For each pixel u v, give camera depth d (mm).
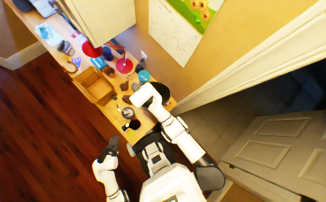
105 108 1084
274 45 300
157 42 719
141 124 1096
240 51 391
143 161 1576
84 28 544
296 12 251
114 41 1177
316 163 977
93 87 1105
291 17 261
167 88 898
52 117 1698
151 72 1145
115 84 1141
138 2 603
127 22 692
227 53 430
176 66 742
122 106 1107
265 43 309
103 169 668
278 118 1691
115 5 562
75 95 1798
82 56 1155
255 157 1433
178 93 1002
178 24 501
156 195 505
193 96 805
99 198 1574
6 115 1631
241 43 372
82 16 498
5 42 1477
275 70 340
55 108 1726
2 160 1524
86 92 954
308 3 233
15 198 1464
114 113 1085
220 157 1887
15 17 1375
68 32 1186
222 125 2000
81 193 1560
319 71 2522
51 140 1638
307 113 1423
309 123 1301
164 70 906
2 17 1307
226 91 543
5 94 1681
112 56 1124
